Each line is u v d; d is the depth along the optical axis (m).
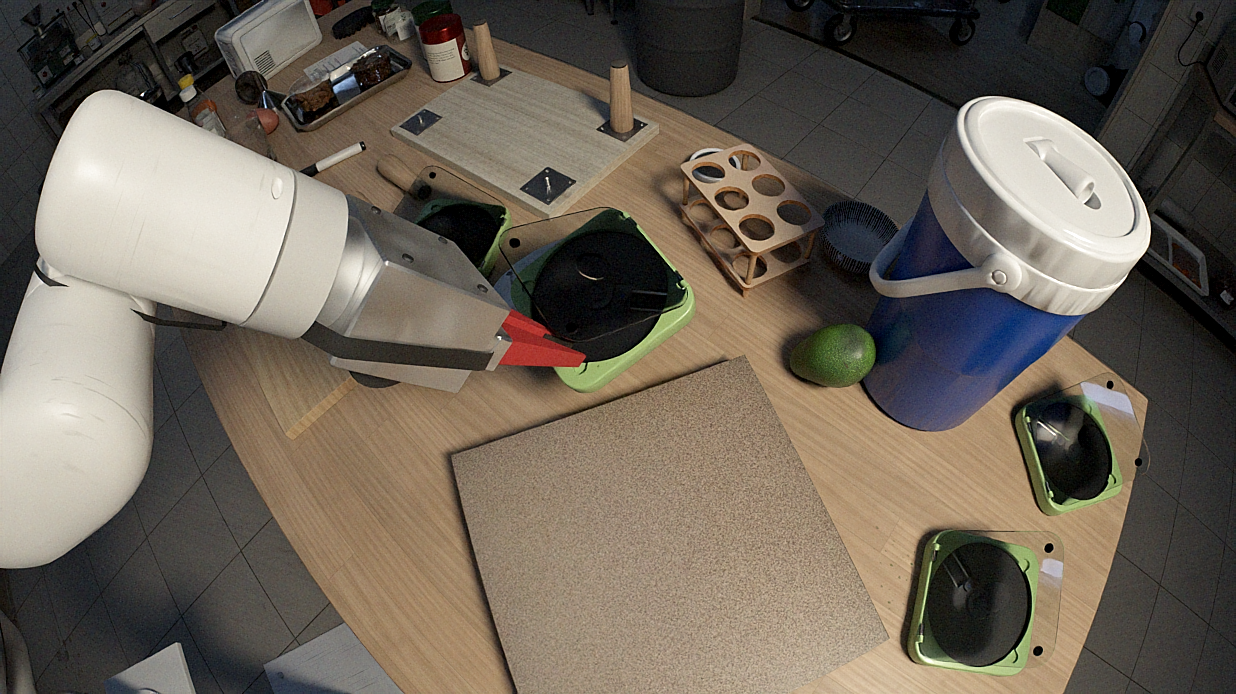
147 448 0.147
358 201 0.258
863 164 2.045
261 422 0.537
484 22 0.777
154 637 1.038
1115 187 0.303
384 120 0.847
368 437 0.531
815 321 0.603
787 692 0.367
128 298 0.163
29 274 1.929
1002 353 0.372
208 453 1.388
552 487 0.468
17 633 0.260
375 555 0.463
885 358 0.494
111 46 1.860
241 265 0.171
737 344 0.588
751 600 0.411
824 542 0.435
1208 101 1.058
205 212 0.154
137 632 1.034
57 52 1.640
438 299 0.246
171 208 0.142
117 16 1.905
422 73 0.931
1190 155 1.168
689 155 0.761
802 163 2.039
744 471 0.474
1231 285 1.327
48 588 1.034
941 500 0.483
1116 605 1.072
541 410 0.549
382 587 0.446
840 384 0.507
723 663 0.383
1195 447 1.305
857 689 0.391
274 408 0.527
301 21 0.990
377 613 0.431
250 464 0.508
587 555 0.435
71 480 0.114
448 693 0.395
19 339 0.109
